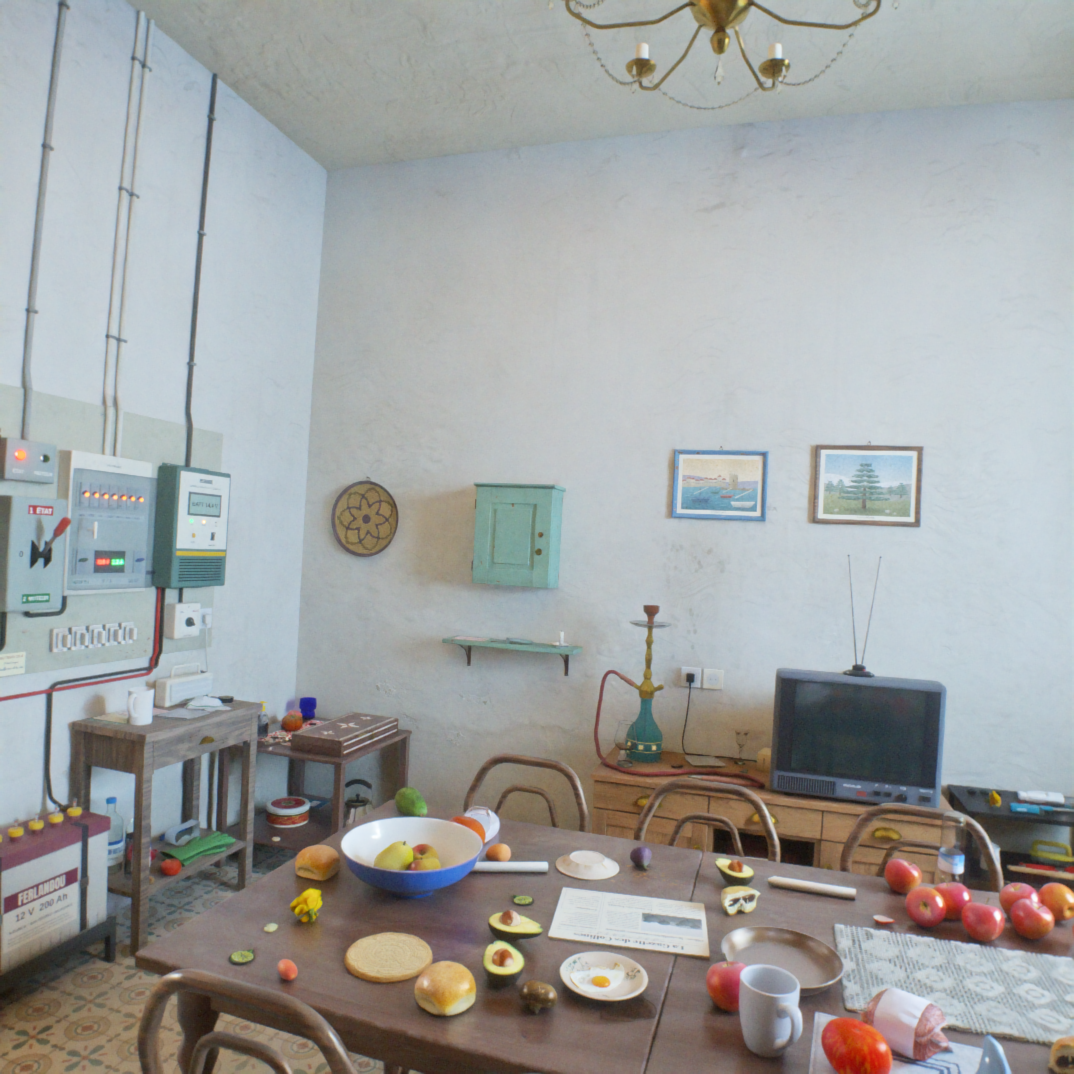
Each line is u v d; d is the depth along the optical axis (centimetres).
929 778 257.2
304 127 350.7
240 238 333.3
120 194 269.1
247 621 351.9
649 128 338.3
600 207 347.9
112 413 271.2
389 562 375.5
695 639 330.0
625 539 340.5
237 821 350.0
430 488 369.9
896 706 260.9
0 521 226.7
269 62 301.0
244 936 130.8
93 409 263.3
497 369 361.1
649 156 341.6
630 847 182.6
